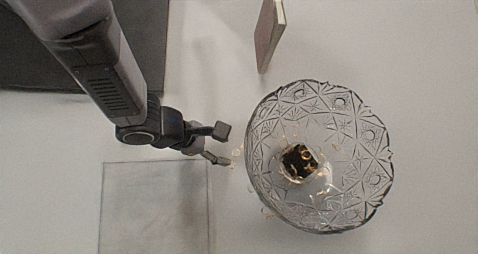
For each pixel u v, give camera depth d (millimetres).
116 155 558
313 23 721
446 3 806
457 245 599
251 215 559
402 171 633
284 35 698
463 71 742
